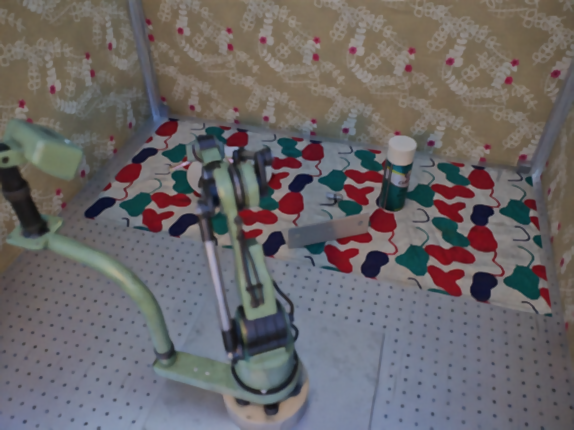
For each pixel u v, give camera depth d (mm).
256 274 643
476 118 1260
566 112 1154
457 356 887
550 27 1072
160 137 1433
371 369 856
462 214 1173
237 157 818
